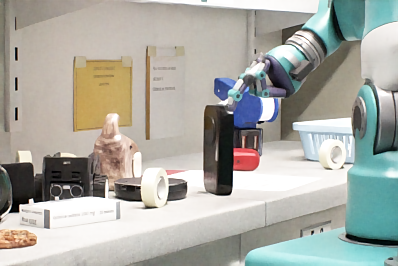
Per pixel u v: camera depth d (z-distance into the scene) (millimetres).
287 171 2107
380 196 1457
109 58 2177
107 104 2174
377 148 1465
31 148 1987
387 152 1464
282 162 2274
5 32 1909
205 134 1787
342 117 2738
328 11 1718
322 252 1410
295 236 1844
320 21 1709
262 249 1429
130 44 2235
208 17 2490
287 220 1767
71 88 2078
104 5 2154
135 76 2256
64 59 2056
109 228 1426
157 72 2320
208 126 1772
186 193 1715
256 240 1726
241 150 2107
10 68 1910
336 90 2741
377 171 1463
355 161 1505
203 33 2475
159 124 2336
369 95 1471
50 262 1256
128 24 2226
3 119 1919
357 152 1497
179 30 2390
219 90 2241
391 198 1452
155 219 1505
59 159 1569
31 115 1983
